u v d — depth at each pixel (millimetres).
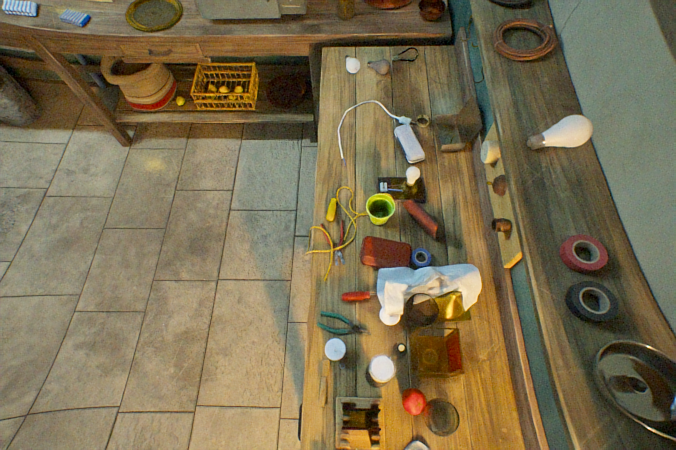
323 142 1478
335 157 1444
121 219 2335
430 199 1348
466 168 1401
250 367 1927
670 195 598
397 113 1530
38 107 2716
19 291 2154
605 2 760
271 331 2003
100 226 2318
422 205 1338
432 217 1316
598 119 747
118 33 1796
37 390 1930
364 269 1239
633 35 686
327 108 1554
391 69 1641
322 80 1625
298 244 2220
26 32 1834
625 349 569
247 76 2494
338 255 1264
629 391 551
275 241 2234
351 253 1266
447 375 1075
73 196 2426
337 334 1150
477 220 1305
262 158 2506
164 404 1866
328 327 1148
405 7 1818
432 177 1389
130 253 2231
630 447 537
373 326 1157
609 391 558
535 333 981
